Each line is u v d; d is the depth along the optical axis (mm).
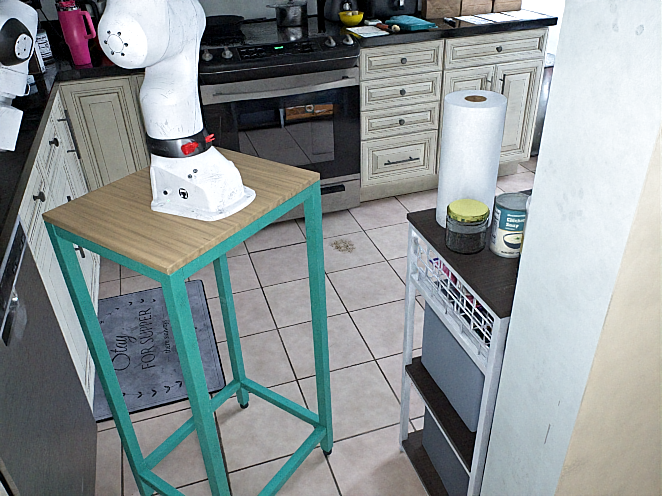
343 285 2516
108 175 2585
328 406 1641
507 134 3167
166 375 2064
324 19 3022
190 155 1091
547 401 916
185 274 996
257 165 1309
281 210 1181
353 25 2873
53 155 1973
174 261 970
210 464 1234
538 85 3065
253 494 1646
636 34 612
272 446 1788
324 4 3114
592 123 700
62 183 2052
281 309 2385
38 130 1704
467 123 1108
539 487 993
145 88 1059
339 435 1815
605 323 749
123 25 907
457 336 1203
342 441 1794
